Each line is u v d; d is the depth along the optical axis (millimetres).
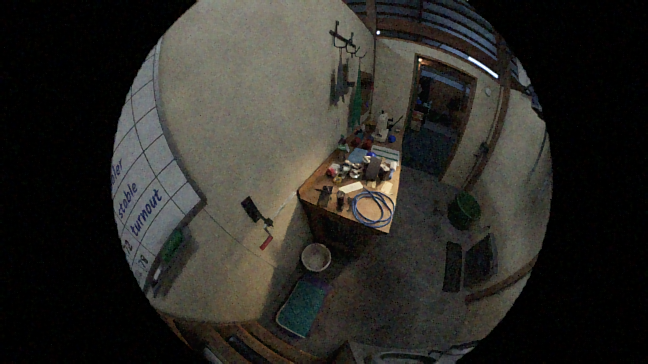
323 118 847
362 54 1048
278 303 856
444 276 910
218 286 345
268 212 633
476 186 1384
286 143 616
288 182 726
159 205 140
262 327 559
